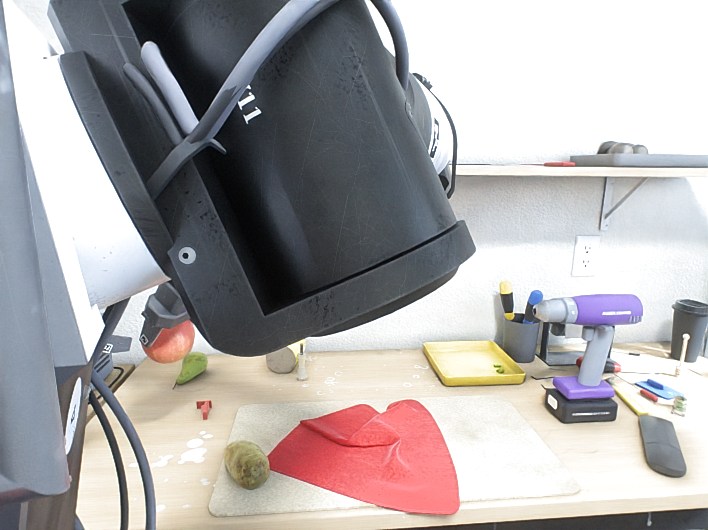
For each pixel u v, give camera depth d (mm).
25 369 88
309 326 156
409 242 160
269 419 880
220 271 156
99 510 649
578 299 853
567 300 852
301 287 165
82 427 220
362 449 787
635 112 1159
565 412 874
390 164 161
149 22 163
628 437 839
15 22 121
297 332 157
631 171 968
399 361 1159
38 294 90
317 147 154
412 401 951
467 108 1116
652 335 1308
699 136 1189
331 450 783
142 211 142
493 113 1125
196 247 155
